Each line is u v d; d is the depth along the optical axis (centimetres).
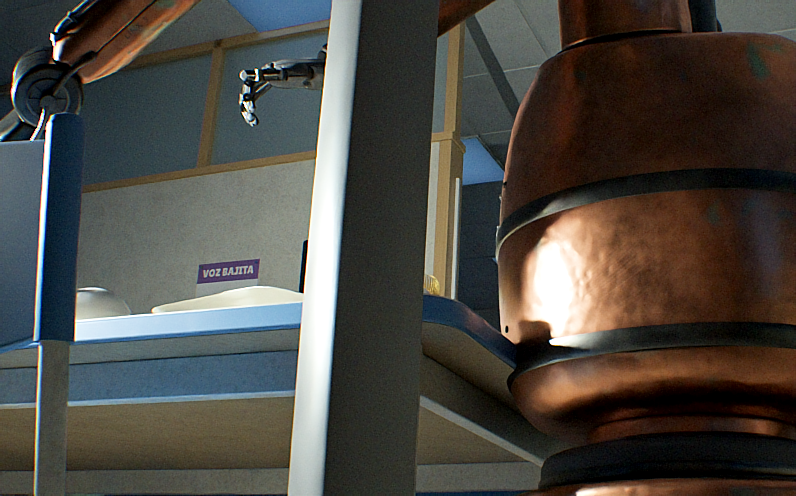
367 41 26.7
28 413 131.4
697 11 118.1
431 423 128.6
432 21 28.1
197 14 458.1
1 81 515.3
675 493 84.9
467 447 144.2
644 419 97.1
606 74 100.2
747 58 99.3
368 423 23.9
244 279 425.1
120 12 98.6
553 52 485.1
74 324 65.6
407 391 24.7
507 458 152.3
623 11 101.9
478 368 102.0
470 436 136.3
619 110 98.9
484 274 782.2
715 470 89.2
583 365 94.9
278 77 136.2
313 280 25.9
